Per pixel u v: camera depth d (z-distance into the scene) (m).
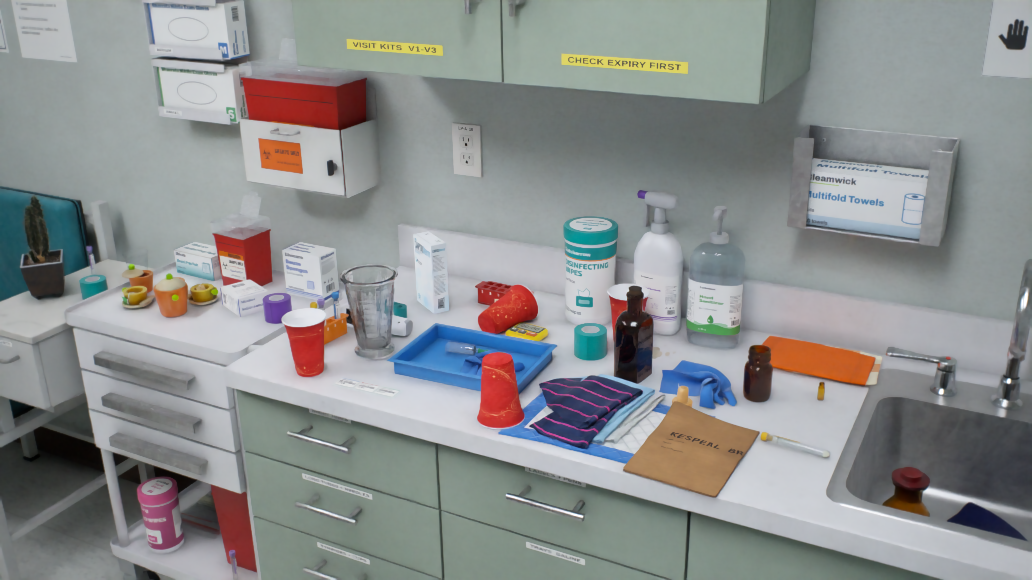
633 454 1.576
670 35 1.566
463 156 2.205
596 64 1.639
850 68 1.775
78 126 2.764
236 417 2.170
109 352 2.268
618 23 1.598
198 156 2.590
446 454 1.725
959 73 1.696
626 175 2.046
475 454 1.694
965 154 1.734
